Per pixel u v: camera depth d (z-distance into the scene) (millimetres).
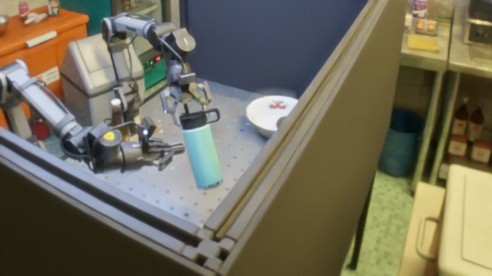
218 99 1762
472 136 2241
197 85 1178
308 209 447
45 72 2496
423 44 2051
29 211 355
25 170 349
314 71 1637
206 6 1815
